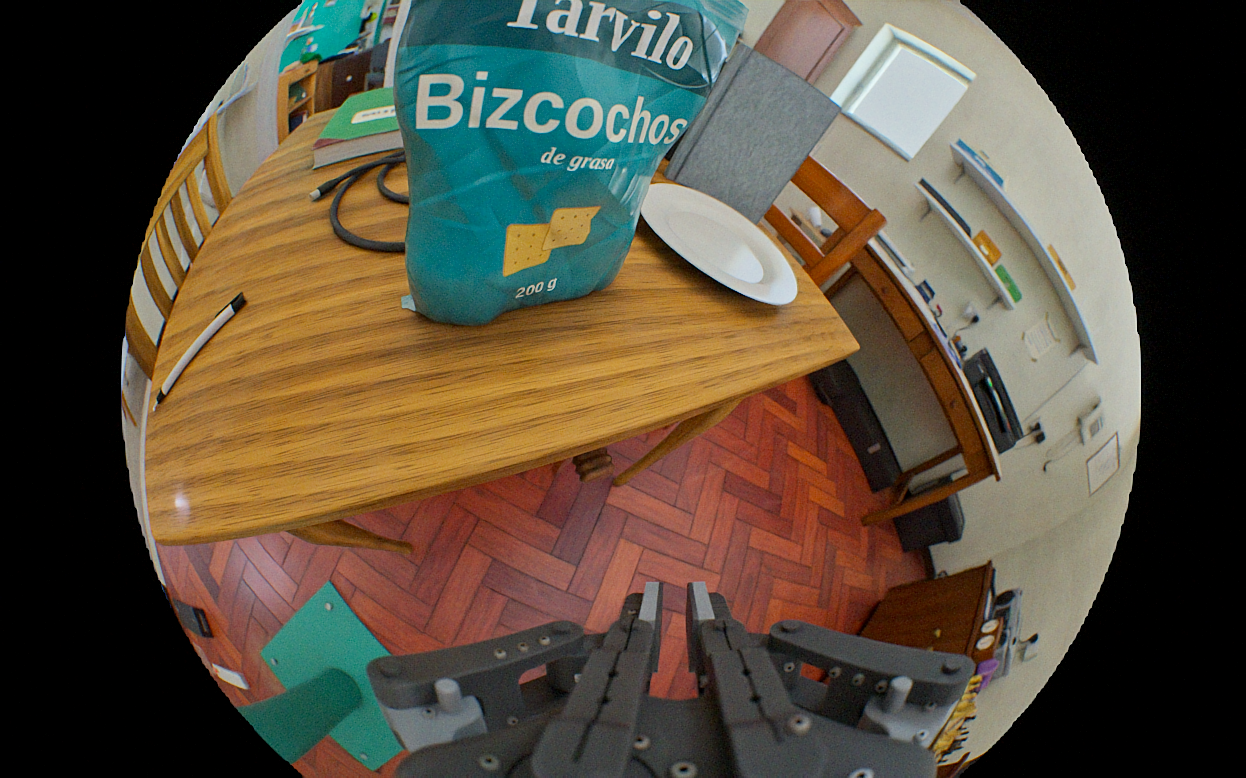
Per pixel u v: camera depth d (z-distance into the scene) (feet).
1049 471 1.913
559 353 0.575
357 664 1.230
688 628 0.305
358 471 0.343
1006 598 1.364
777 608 2.883
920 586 2.749
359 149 0.636
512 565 2.312
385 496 0.351
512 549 2.382
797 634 0.198
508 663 0.169
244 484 0.226
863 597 3.331
